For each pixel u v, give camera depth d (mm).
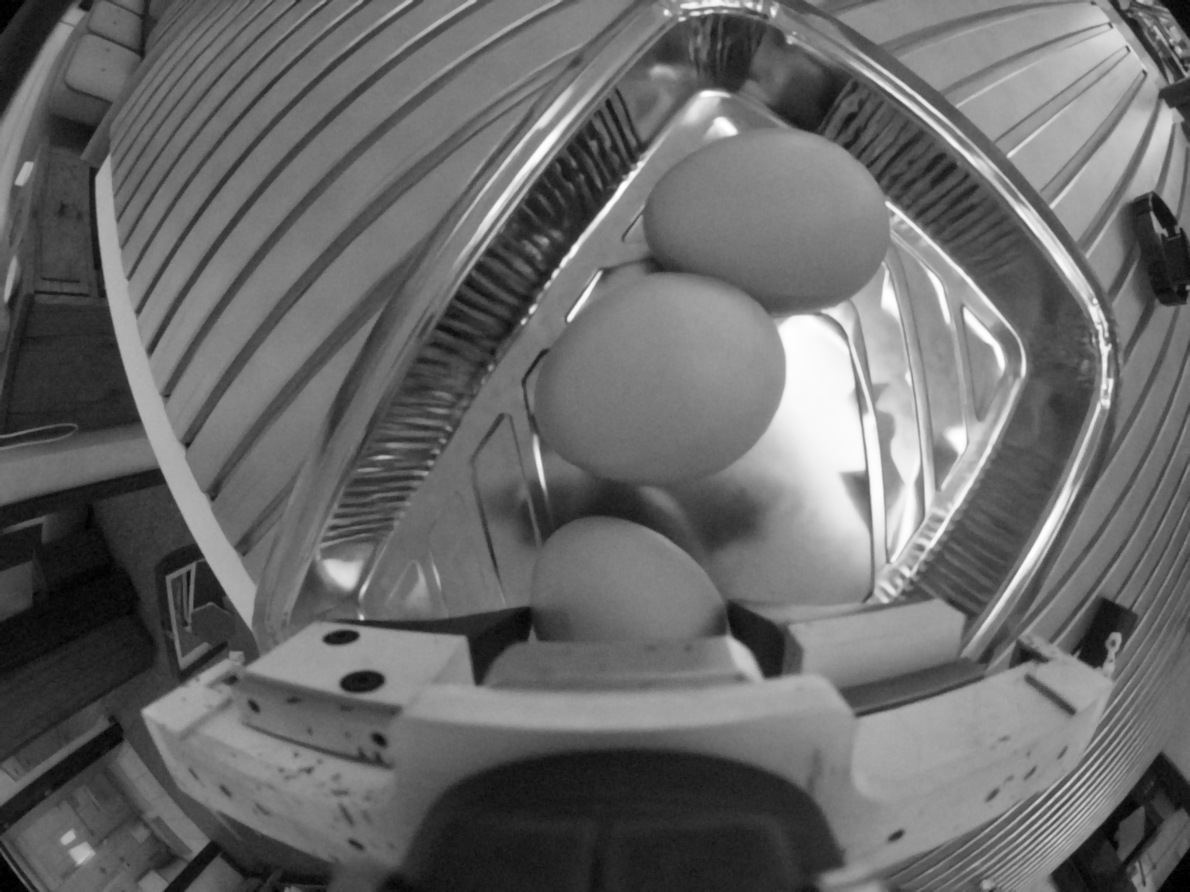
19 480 382
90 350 458
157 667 1300
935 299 154
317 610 167
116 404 609
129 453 711
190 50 171
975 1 119
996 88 132
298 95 172
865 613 89
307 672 69
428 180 169
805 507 169
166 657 1275
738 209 108
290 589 147
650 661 55
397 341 132
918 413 159
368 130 169
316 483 140
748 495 171
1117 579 151
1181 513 139
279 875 1378
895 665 73
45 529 1059
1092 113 116
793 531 170
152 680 1325
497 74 161
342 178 172
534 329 171
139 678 1150
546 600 127
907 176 134
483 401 175
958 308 152
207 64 173
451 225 124
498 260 140
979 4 119
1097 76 110
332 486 140
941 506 162
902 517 165
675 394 108
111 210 194
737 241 112
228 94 175
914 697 65
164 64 177
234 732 59
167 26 436
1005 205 108
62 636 783
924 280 154
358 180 172
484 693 52
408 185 182
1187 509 134
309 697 63
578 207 154
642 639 119
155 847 1785
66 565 990
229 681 80
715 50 131
